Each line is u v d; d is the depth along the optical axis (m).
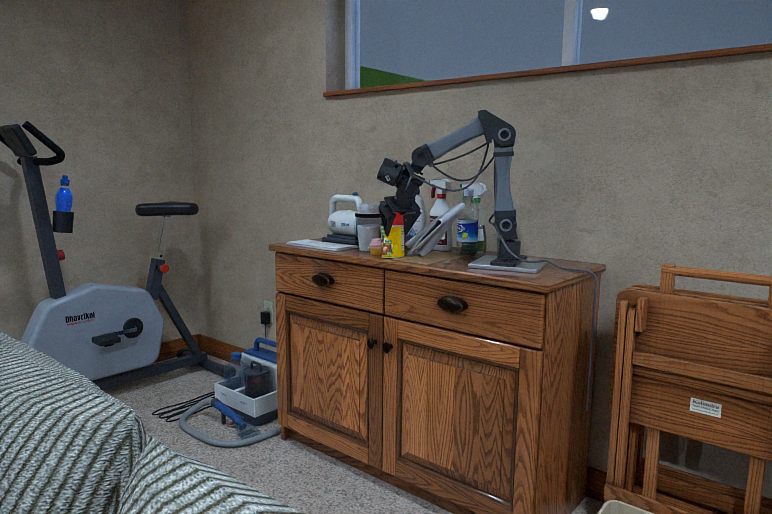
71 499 0.395
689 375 1.413
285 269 2.118
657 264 1.693
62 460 0.403
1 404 0.448
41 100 2.595
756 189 1.514
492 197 2.021
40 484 0.398
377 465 1.922
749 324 1.349
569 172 1.833
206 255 3.226
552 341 1.537
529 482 1.555
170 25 3.031
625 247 1.747
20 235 2.586
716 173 1.569
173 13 3.037
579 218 1.829
